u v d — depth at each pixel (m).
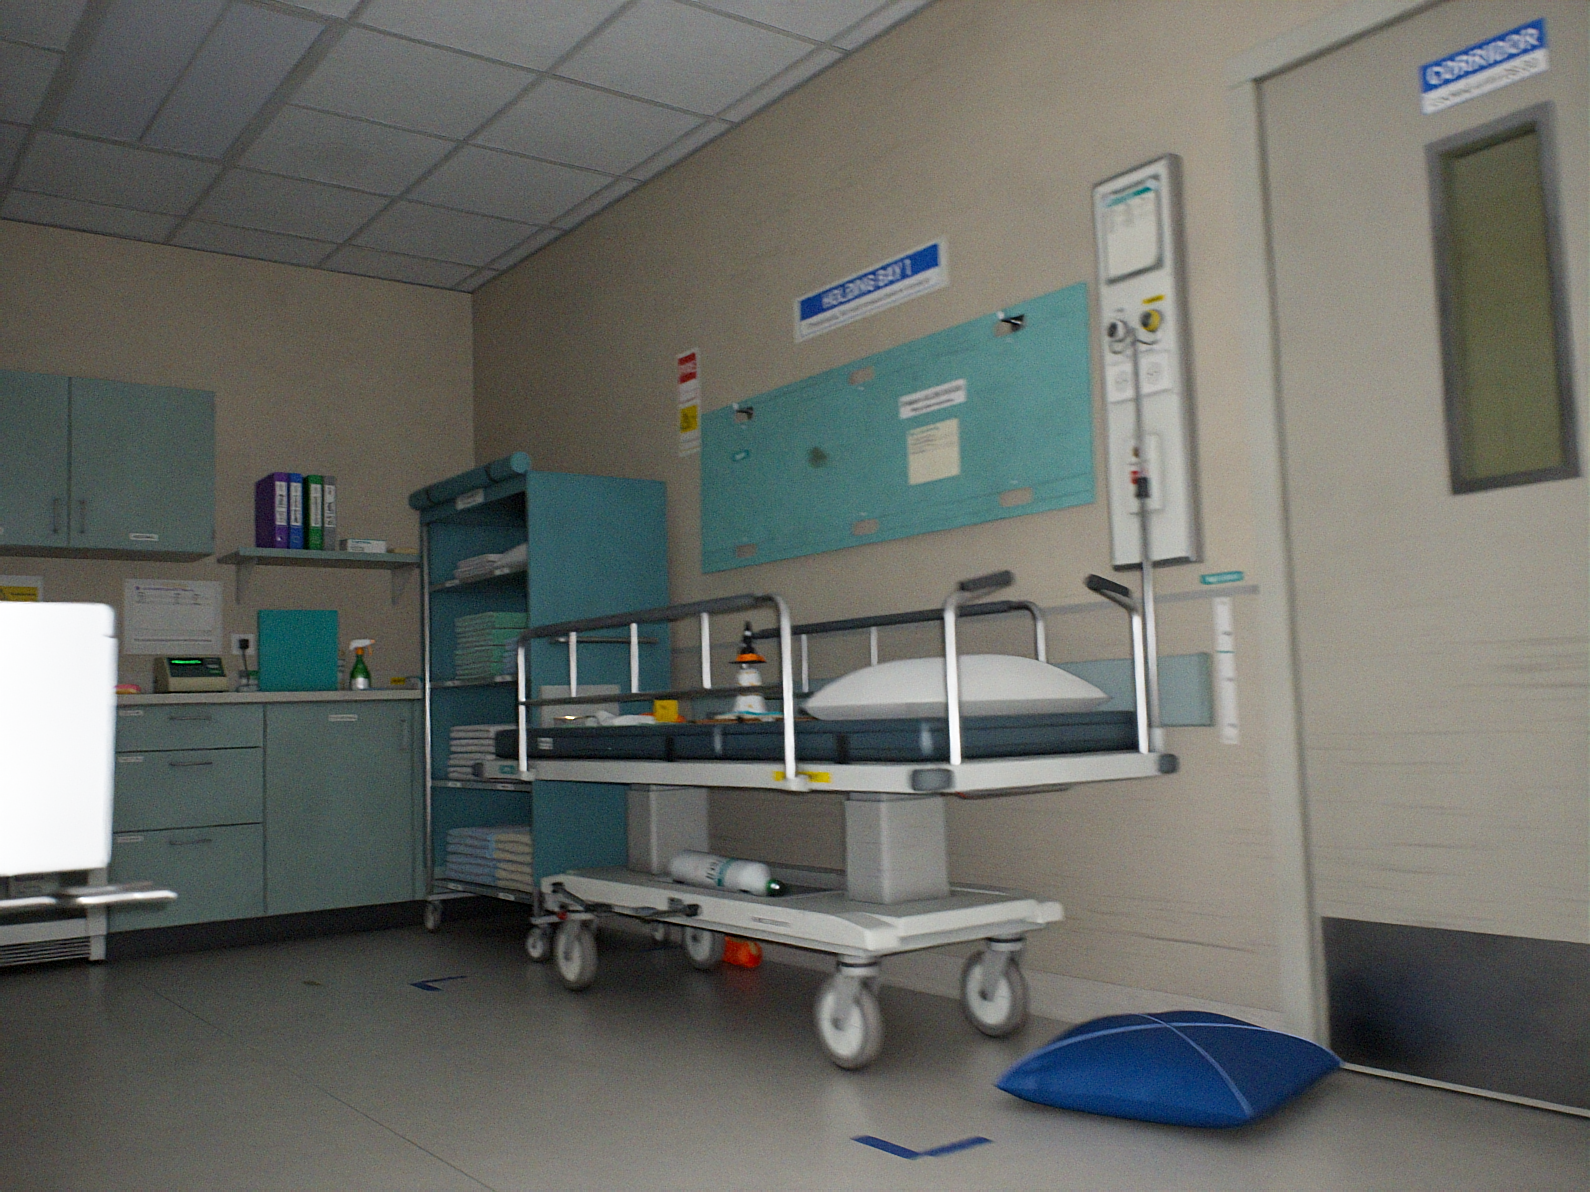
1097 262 3.372
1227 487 3.113
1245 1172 2.282
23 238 5.366
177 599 5.569
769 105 4.553
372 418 6.107
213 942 5.033
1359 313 2.889
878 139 4.117
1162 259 3.214
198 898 4.961
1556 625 2.559
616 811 4.695
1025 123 3.639
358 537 6.024
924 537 3.912
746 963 4.267
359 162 4.921
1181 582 3.207
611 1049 3.284
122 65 4.153
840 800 4.179
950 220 3.859
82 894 1.960
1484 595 2.666
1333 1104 2.648
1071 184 3.506
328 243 5.712
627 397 5.263
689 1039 3.360
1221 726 3.108
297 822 5.183
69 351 5.425
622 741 3.634
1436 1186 2.188
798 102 4.440
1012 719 2.849
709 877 3.568
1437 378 2.752
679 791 3.999
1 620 1.719
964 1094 2.800
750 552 4.590
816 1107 2.742
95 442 5.136
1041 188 3.588
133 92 4.329
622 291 5.313
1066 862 3.461
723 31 4.065
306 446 5.928
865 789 2.793
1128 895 3.304
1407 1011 2.767
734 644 4.643
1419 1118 2.543
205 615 5.625
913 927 2.949
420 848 5.446
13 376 4.998
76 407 5.109
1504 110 2.659
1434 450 2.753
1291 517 3.005
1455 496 2.717
